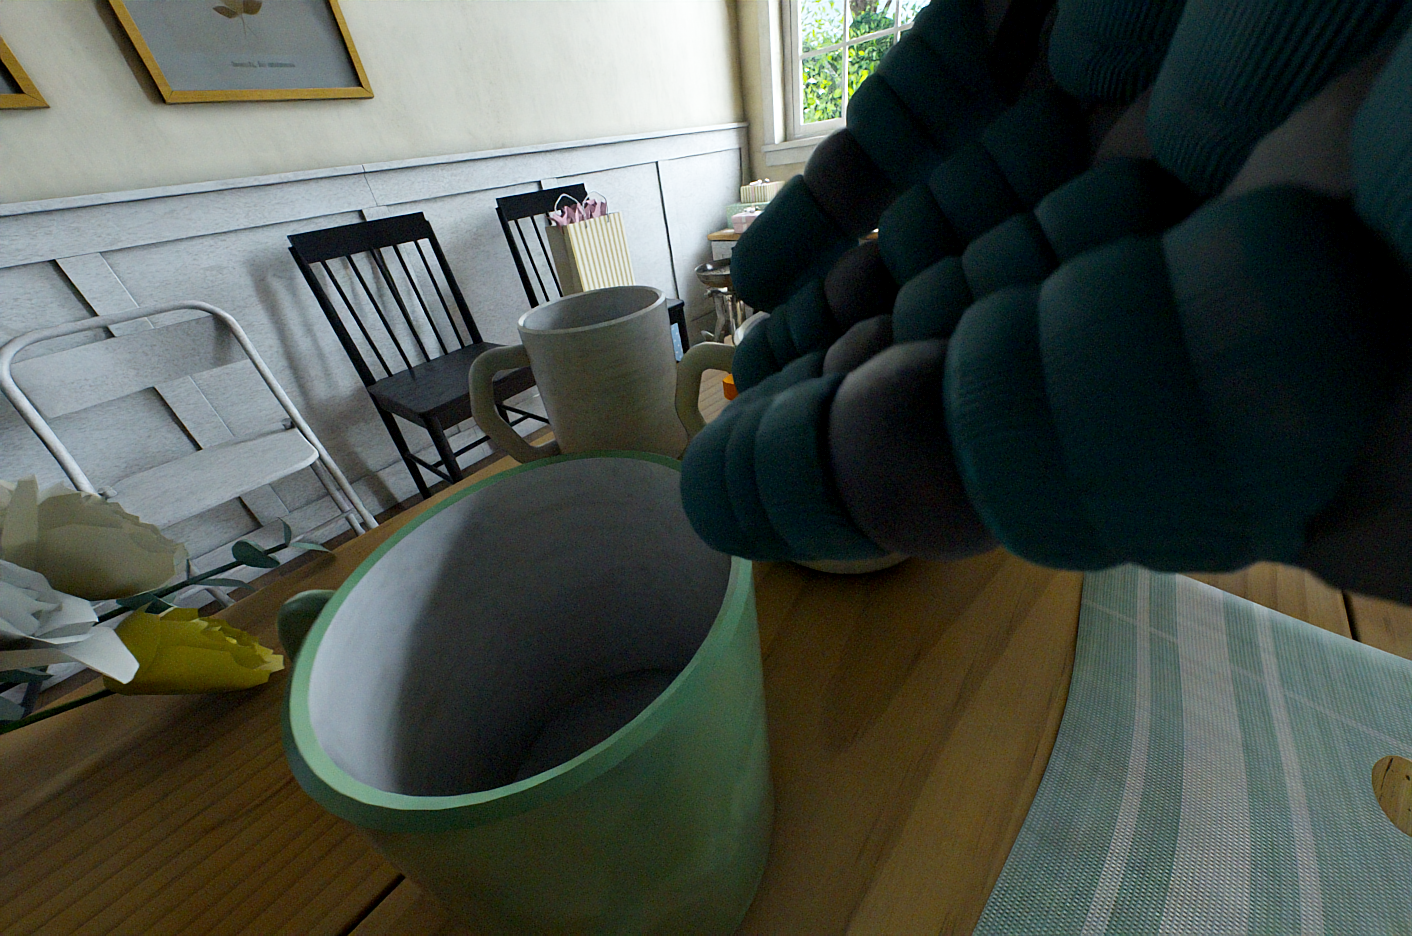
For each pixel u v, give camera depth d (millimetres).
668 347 257
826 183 61
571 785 57
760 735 96
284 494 1475
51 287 1068
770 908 115
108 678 159
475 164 1630
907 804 129
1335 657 143
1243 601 162
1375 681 136
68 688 1195
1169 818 117
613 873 69
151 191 1120
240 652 178
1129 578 176
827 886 117
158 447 1251
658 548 133
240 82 1195
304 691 73
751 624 82
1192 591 168
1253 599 164
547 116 1784
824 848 123
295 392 1433
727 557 103
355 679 88
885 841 123
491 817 55
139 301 1167
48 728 189
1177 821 117
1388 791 103
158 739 178
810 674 164
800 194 63
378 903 128
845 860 121
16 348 986
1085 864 113
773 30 2273
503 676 134
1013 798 126
